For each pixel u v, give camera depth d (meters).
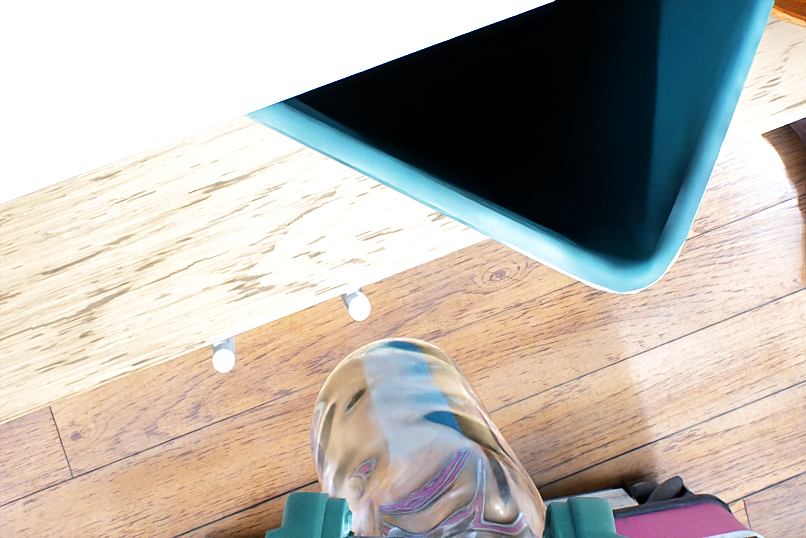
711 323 1.367
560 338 1.347
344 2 0.133
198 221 0.490
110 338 0.491
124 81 0.131
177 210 0.489
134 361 0.493
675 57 0.247
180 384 1.299
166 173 0.487
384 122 0.342
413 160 0.269
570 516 0.224
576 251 0.222
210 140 0.488
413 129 0.363
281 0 0.132
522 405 1.349
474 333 1.334
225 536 1.323
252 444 1.316
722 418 1.380
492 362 1.340
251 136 0.489
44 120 0.130
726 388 1.377
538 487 1.361
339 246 0.499
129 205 0.486
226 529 1.322
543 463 1.359
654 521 1.195
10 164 0.130
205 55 0.132
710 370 1.373
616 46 0.281
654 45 0.260
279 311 0.498
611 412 1.363
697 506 1.217
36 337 0.487
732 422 1.382
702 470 1.384
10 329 0.485
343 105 0.329
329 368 1.318
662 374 1.366
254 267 0.495
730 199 1.355
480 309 1.332
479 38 0.388
